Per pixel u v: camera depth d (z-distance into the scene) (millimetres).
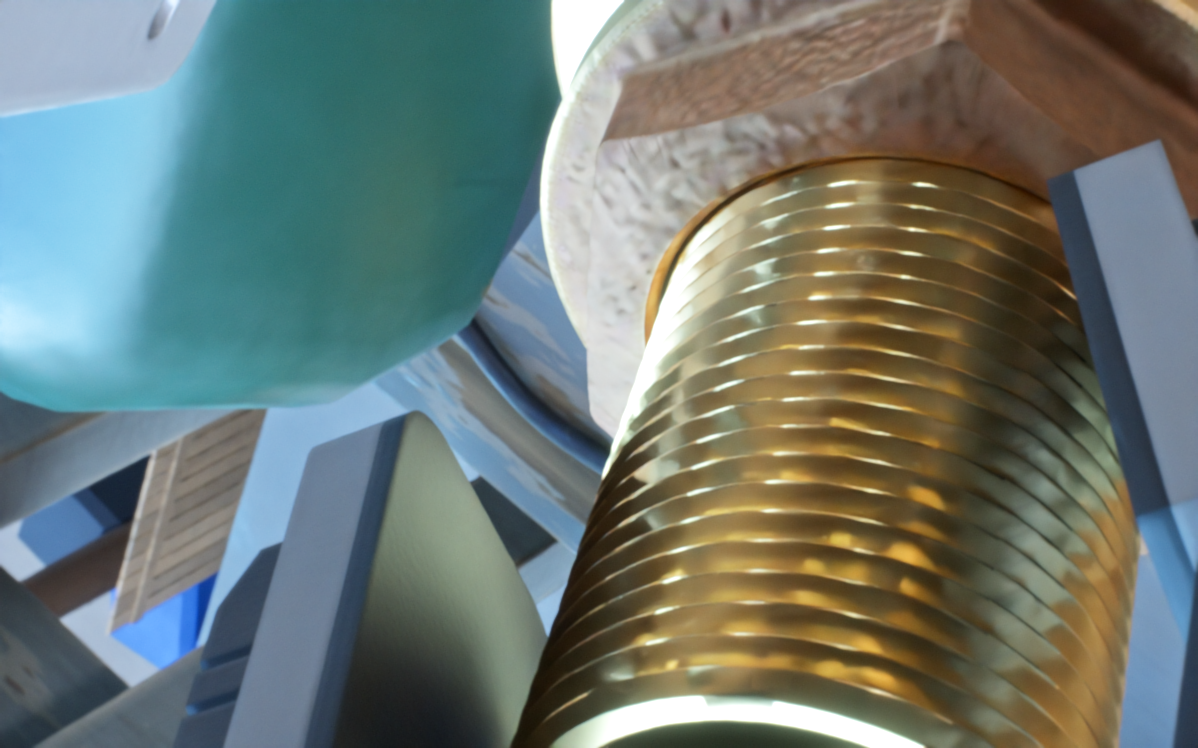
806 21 152
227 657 135
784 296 141
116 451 760
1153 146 130
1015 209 147
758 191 151
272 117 368
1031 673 123
